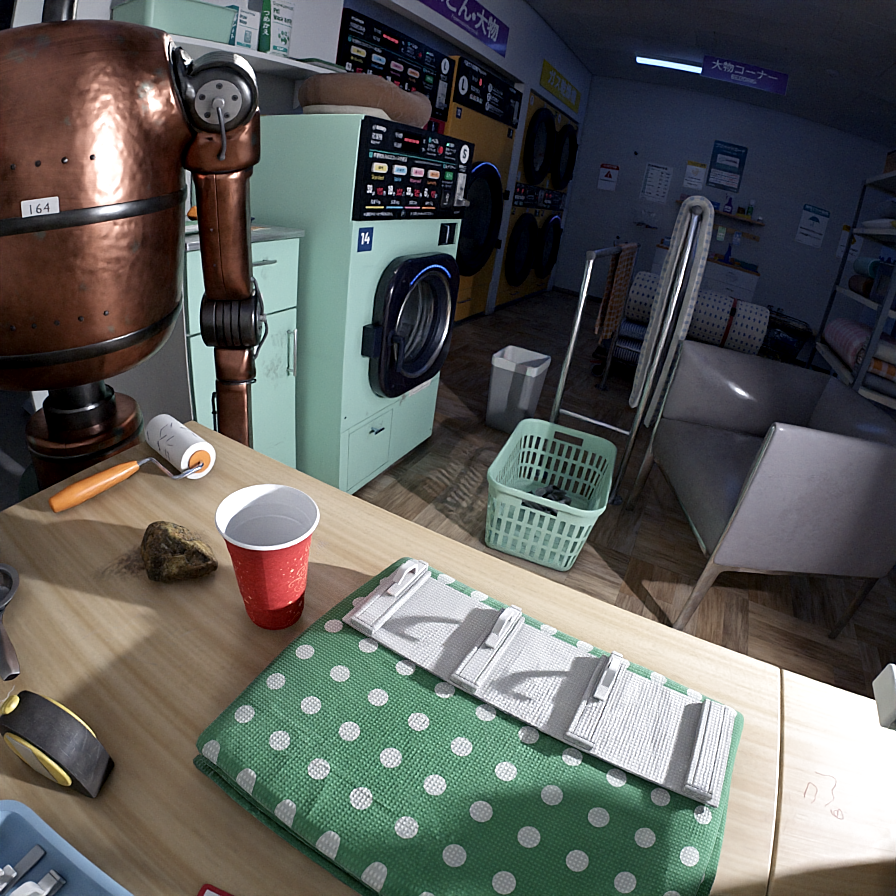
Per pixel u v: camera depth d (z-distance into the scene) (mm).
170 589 426
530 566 1637
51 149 408
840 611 1557
